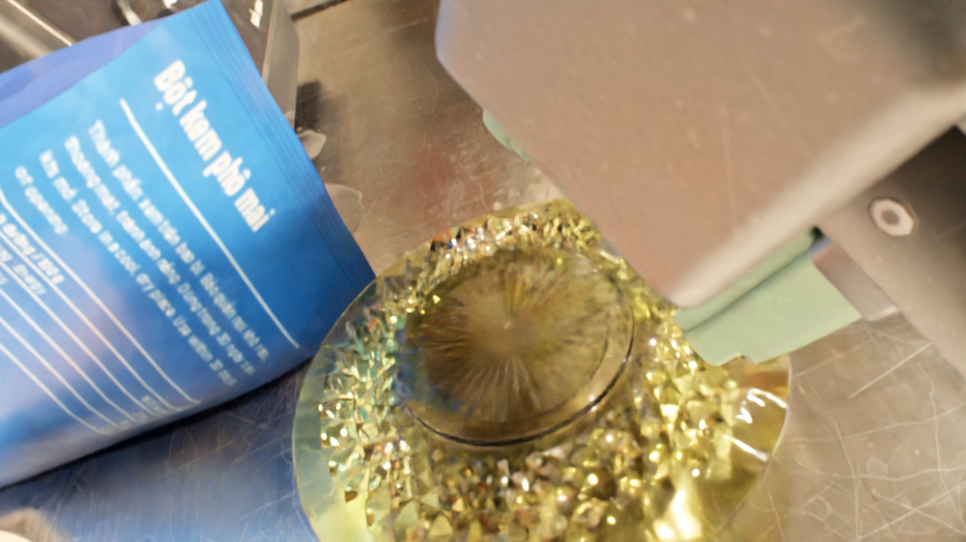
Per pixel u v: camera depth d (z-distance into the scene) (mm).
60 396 299
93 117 245
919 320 74
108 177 252
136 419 317
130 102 250
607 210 61
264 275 305
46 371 290
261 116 277
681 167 50
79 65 252
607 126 54
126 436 334
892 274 73
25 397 296
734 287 107
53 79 252
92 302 275
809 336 101
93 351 289
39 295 269
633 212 58
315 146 466
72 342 284
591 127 55
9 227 248
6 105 251
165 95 256
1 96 259
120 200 257
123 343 289
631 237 60
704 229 53
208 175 275
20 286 265
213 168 276
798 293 96
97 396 302
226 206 284
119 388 302
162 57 253
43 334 279
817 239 89
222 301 298
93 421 312
